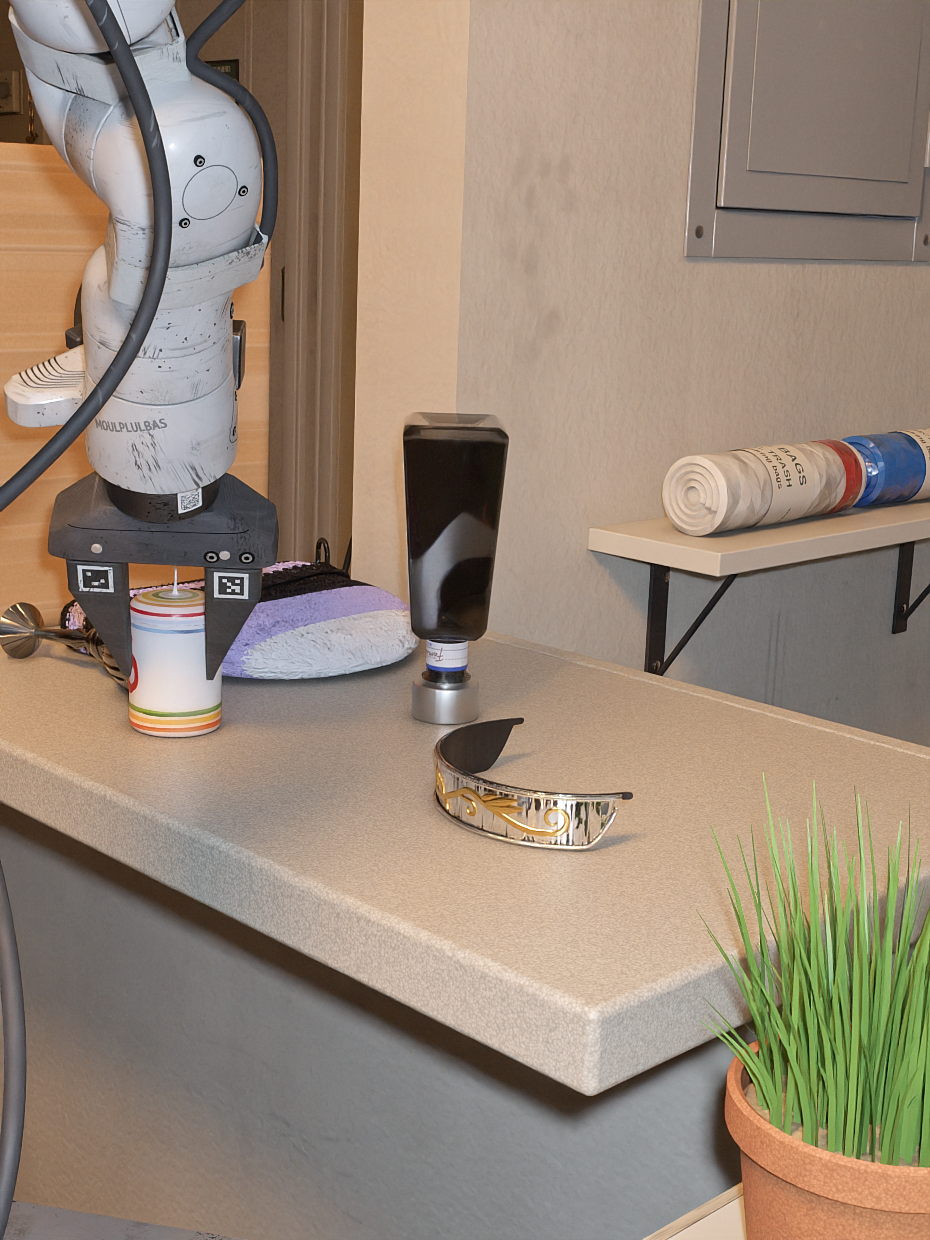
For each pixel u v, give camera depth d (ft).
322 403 11.761
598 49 4.214
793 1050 2.056
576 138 4.217
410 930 2.423
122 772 3.038
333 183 11.395
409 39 4.052
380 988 2.481
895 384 5.400
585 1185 3.603
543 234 4.198
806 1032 2.136
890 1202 1.950
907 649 5.743
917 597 5.726
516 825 2.749
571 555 4.485
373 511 4.358
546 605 4.452
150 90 2.358
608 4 4.210
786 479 4.531
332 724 3.371
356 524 4.411
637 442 4.586
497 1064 3.750
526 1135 3.713
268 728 3.329
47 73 2.361
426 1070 3.924
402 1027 3.966
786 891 2.603
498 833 2.772
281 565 4.255
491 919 2.457
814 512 4.716
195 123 2.337
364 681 3.692
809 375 5.072
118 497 2.856
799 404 5.064
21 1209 2.570
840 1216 1.993
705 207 4.584
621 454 4.550
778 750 3.310
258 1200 4.476
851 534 4.603
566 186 4.223
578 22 4.150
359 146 11.428
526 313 4.207
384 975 2.470
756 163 4.665
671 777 3.123
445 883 2.584
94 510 2.887
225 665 3.617
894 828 2.898
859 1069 2.001
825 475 4.667
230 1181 4.558
